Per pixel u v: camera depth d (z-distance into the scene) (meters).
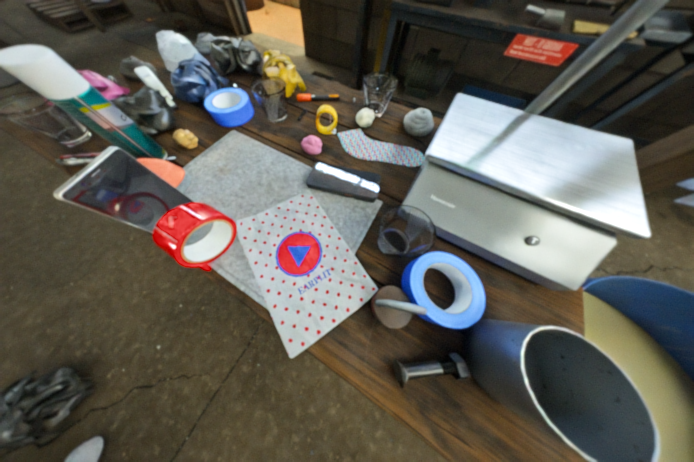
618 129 1.500
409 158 0.437
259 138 0.463
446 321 0.251
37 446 0.771
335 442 0.777
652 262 1.161
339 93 0.559
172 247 0.234
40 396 0.743
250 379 0.863
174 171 0.344
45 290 1.025
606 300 0.633
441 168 0.315
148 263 1.099
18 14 2.529
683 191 1.410
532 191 0.271
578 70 0.301
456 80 1.739
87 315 0.973
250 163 0.419
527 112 0.369
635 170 0.291
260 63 0.631
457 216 0.306
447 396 0.245
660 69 1.234
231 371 0.879
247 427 0.792
